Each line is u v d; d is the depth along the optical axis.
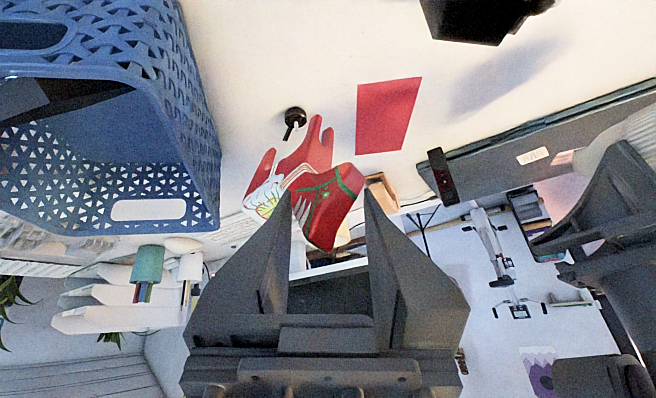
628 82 0.359
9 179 0.284
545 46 0.299
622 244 0.232
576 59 0.318
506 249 3.159
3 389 1.395
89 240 0.643
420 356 0.084
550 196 3.112
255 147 0.418
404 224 3.556
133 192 0.393
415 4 0.248
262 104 0.341
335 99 0.344
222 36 0.260
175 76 0.213
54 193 0.342
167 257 0.901
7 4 0.177
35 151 0.313
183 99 0.235
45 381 1.542
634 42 0.304
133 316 0.901
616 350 2.438
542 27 0.279
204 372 0.082
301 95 0.334
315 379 0.077
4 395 1.369
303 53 0.283
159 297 0.985
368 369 0.074
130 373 1.820
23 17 0.170
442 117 0.391
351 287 0.635
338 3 0.242
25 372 1.551
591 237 0.233
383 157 0.472
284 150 0.431
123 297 0.896
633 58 0.324
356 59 0.295
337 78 0.315
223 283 0.101
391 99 0.351
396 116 0.380
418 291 0.095
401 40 0.279
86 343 1.838
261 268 0.107
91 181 0.430
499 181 0.544
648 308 0.208
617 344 2.570
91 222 0.369
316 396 0.081
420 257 0.108
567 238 0.239
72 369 1.691
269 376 0.077
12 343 1.589
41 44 0.244
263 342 0.092
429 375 0.079
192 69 0.273
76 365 1.732
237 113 0.351
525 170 0.510
